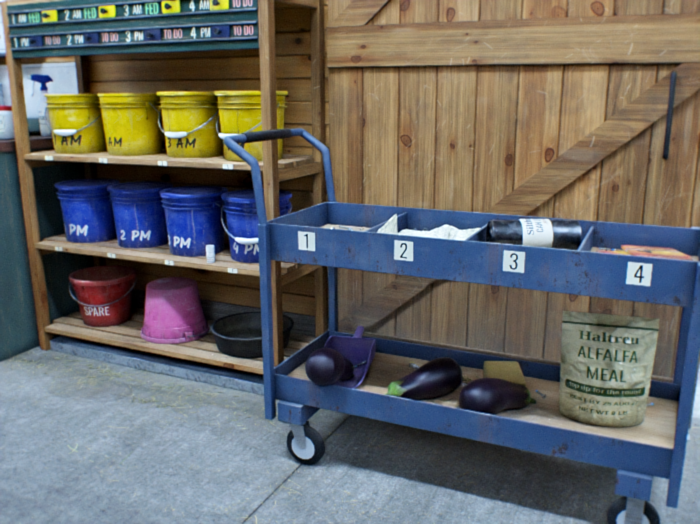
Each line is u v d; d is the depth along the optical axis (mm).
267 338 1952
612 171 2144
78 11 2454
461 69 2268
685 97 1996
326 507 1838
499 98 2238
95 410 2397
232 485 1941
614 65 2072
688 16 1944
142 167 3003
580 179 2190
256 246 2470
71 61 3036
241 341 2527
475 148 2309
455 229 2035
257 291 2896
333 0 2398
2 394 2521
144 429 2263
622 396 1750
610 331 1765
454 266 1693
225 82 2728
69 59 3037
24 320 2916
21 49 2606
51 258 3017
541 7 2121
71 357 2876
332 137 2521
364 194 2519
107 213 2846
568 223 1828
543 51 2131
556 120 2180
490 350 2453
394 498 1878
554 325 2334
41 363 2812
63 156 2647
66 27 2494
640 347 1743
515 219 2005
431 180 2399
